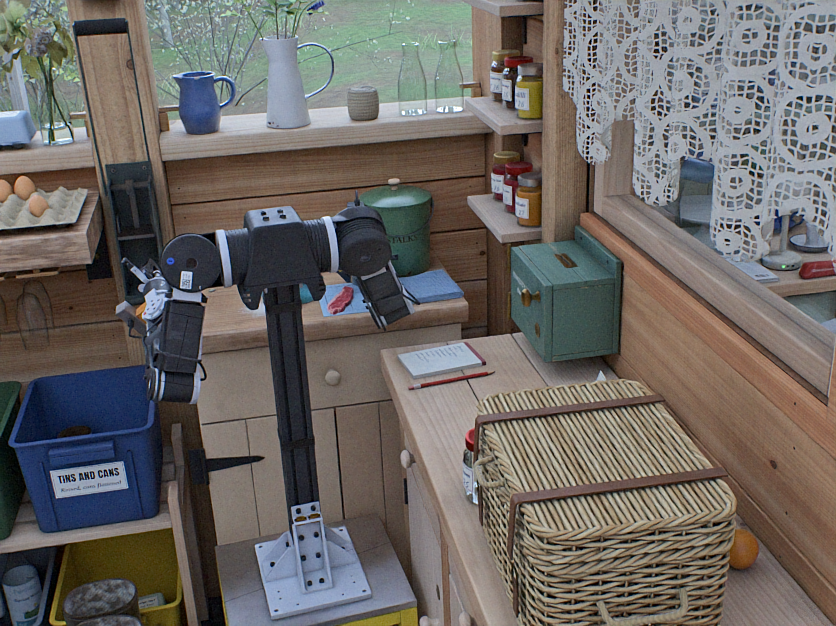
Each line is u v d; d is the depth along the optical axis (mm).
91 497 2149
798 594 1289
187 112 2248
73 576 2491
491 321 2617
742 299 1440
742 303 1437
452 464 1611
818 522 1254
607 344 1849
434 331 2199
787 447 1307
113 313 2441
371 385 2219
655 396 1364
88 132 2294
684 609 1130
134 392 2397
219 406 2163
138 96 2090
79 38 2111
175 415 2488
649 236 1736
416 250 2324
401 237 2295
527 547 1147
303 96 2305
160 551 2579
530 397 1387
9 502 2168
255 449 2220
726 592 1298
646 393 1384
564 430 1300
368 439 2269
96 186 2310
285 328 1818
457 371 1920
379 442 2278
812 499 1261
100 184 2235
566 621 1147
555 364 1931
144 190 2256
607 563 1115
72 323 2430
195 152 2257
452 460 1623
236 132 2284
